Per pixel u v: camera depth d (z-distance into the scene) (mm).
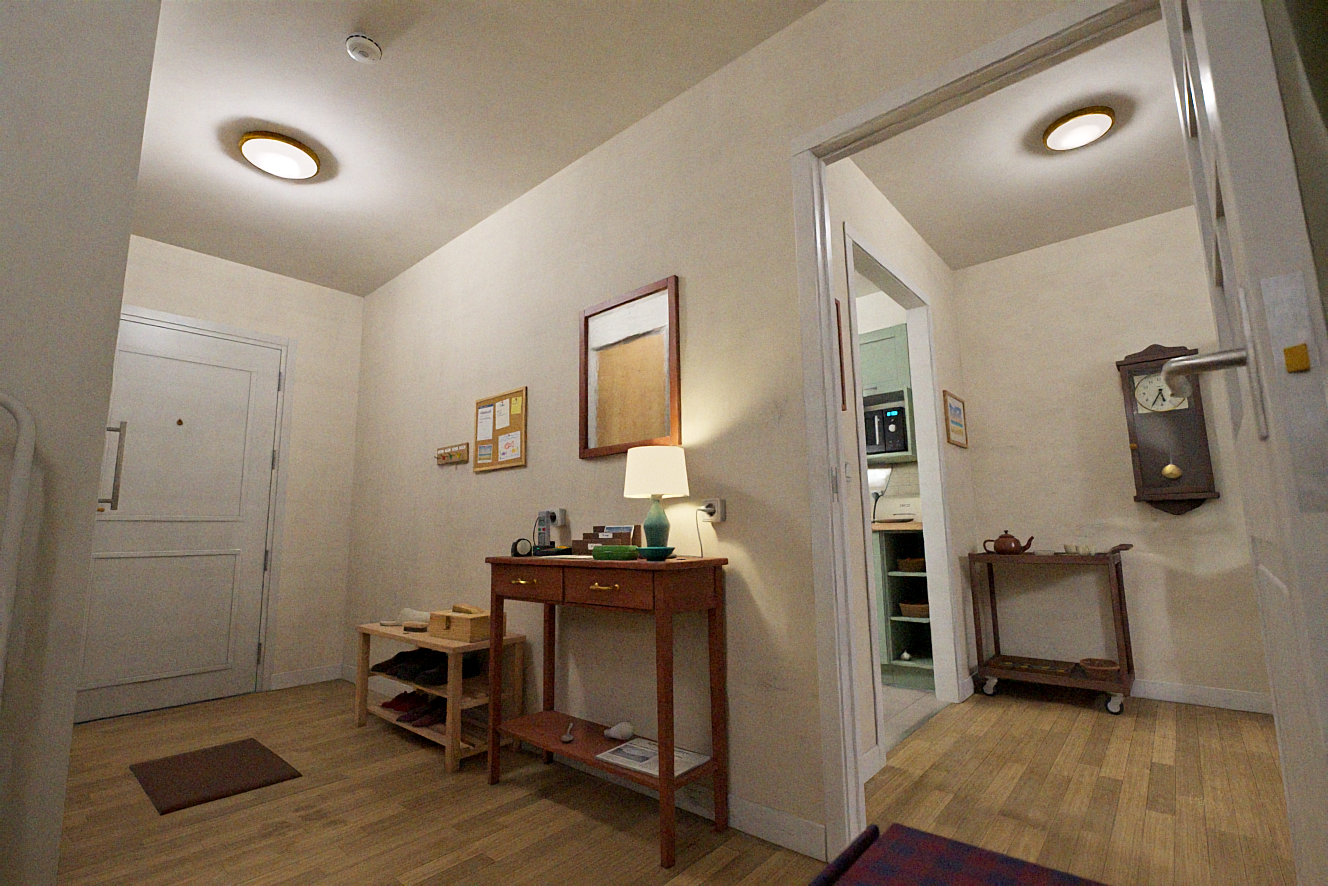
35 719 1142
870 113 1689
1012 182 2823
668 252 2182
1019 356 3505
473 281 3101
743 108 2014
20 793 1115
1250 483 793
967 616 3233
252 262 3516
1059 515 3296
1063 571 3258
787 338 1812
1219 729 2495
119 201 1323
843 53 1779
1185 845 1602
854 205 2604
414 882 1503
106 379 1276
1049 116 2366
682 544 2005
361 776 2175
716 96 2101
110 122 1325
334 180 2721
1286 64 921
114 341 1292
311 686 3498
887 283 2958
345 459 3868
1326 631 434
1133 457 2983
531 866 1570
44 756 1145
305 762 2316
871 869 372
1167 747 2310
